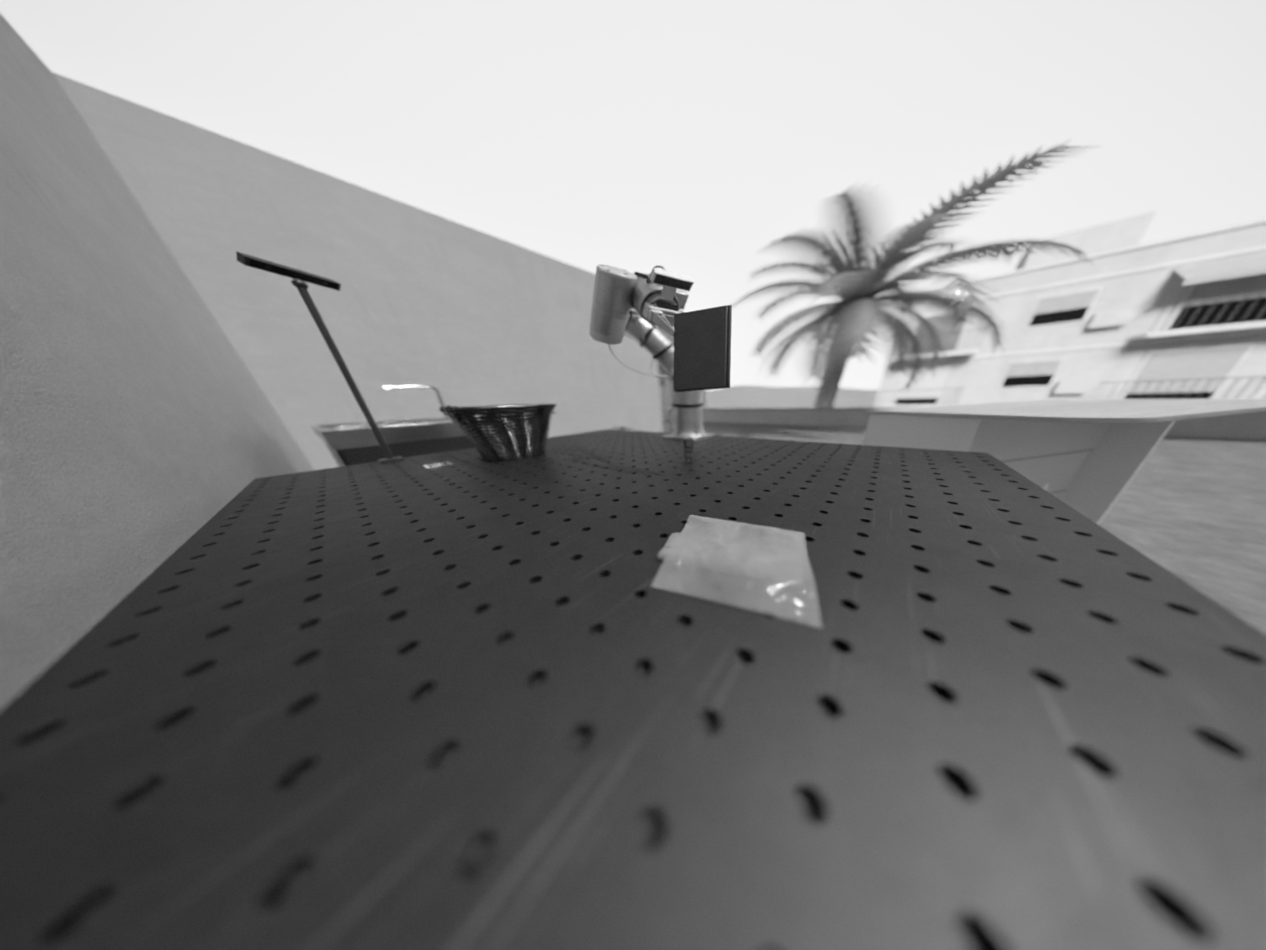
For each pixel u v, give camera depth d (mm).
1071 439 1210
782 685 166
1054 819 111
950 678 166
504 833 113
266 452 1151
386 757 139
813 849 106
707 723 156
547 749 140
